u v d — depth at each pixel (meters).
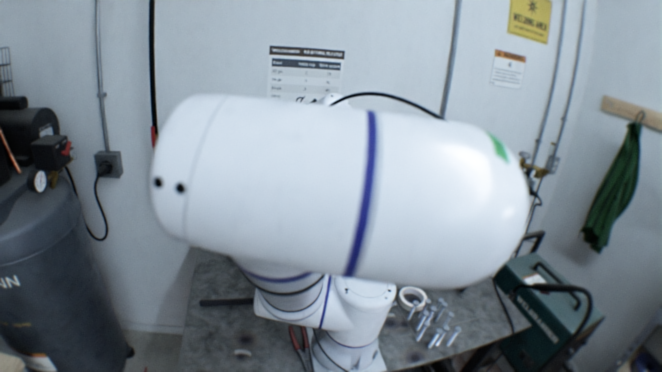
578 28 1.170
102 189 1.238
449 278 0.165
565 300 0.797
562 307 0.769
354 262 0.176
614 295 0.944
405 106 1.234
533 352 0.788
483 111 1.281
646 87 0.874
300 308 0.515
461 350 0.696
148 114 1.148
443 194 0.157
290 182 0.176
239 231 0.187
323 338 0.707
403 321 0.834
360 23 1.102
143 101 1.128
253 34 1.084
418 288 0.943
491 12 1.118
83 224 0.937
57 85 1.065
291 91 1.168
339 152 0.177
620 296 0.903
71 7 0.971
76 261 0.839
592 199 1.228
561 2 1.114
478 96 1.251
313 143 0.183
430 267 0.163
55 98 1.082
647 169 0.873
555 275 0.880
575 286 0.630
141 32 1.039
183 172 0.191
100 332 0.937
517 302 0.950
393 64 1.168
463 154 0.166
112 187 1.239
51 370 0.765
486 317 0.801
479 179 0.156
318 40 1.112
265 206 0.178
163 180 0.194
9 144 0.775
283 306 0.470
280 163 0.180
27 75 1.033
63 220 0.797
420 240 0.159
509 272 1.034
